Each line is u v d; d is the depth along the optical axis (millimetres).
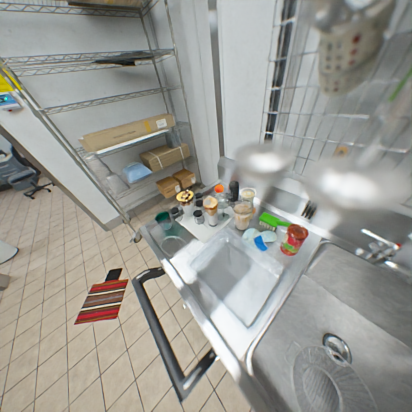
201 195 867
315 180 176
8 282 1701
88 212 1850
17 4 949
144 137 1419
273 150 221
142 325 1228
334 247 623
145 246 1839
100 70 1363
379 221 491
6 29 994
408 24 306
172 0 1159
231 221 789
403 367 572
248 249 652
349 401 532
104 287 1496
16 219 2689
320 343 650
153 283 1479
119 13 1283
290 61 148
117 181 1445
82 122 1443
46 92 1220
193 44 1226
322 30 253
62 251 1960
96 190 1797
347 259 607
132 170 1556
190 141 2072
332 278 720
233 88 671
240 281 557
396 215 468
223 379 952
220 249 671
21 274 1771
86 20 1187
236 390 912
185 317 1230
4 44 1013
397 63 338
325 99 460
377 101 387
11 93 1116
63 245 2040
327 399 541
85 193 1735
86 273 1665
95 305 1378
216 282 566
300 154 604
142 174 1601
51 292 1550
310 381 577
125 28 1346
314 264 760
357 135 449
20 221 2623
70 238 2126
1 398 1020
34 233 2320
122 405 928
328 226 626
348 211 122
